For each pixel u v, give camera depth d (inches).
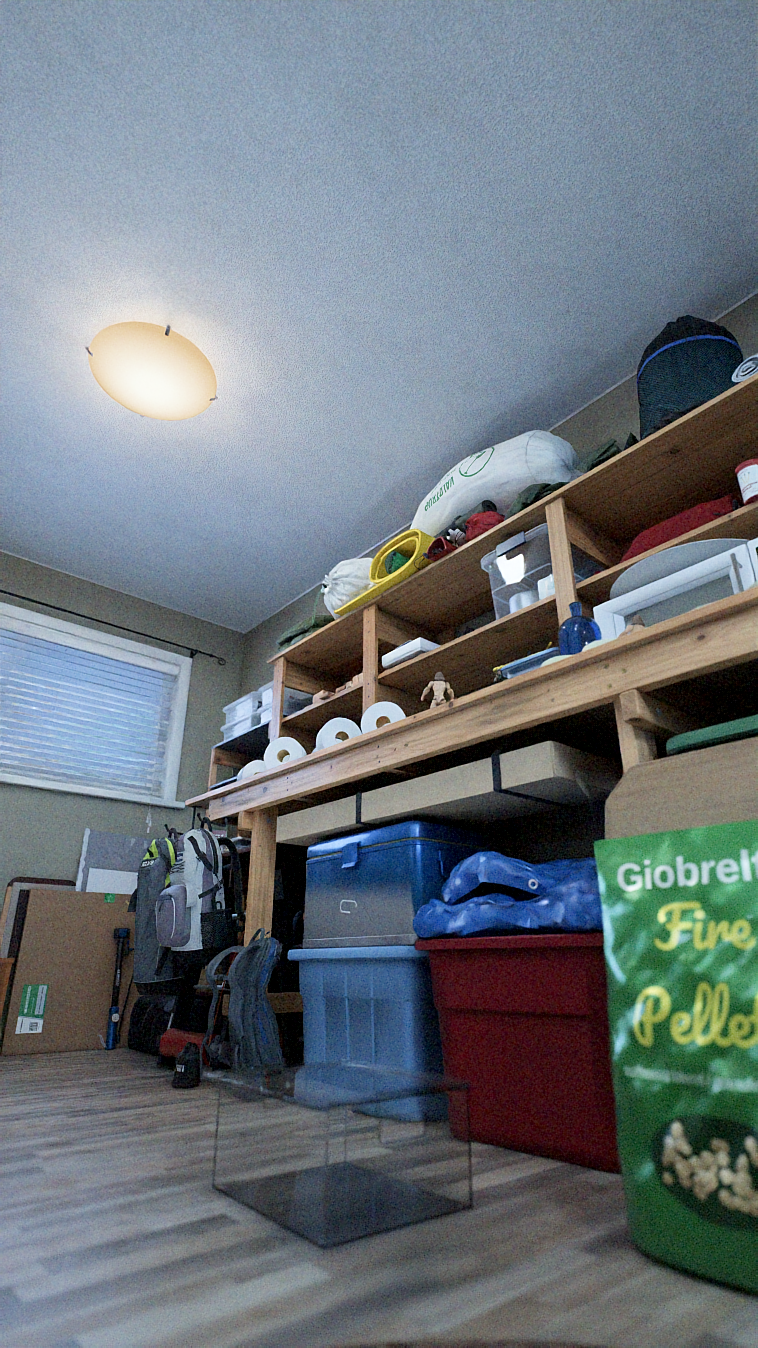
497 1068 57.64
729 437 75.46
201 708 165.76
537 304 91.53
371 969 72.93
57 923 126.31
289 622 163.98
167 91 69.36
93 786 143.78
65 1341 27.21
